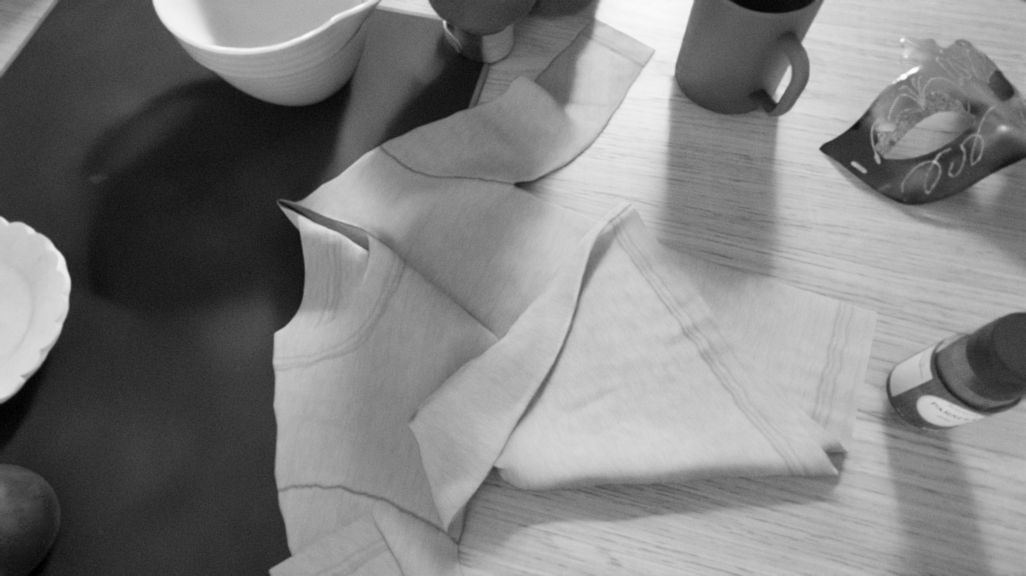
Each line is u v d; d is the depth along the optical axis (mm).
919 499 364
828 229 437
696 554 354
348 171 460
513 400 371
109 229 446
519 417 370
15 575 330
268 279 427
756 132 472
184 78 502
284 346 404
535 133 471
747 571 350
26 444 385
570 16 525
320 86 447
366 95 491
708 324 405
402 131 476
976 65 441
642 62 500
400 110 484
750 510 363
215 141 476
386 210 444
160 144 475
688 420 378
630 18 523
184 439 384
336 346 403
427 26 520
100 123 485
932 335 404
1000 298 413
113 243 441
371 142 472
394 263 407
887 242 432
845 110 479
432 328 392
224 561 355
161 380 399
